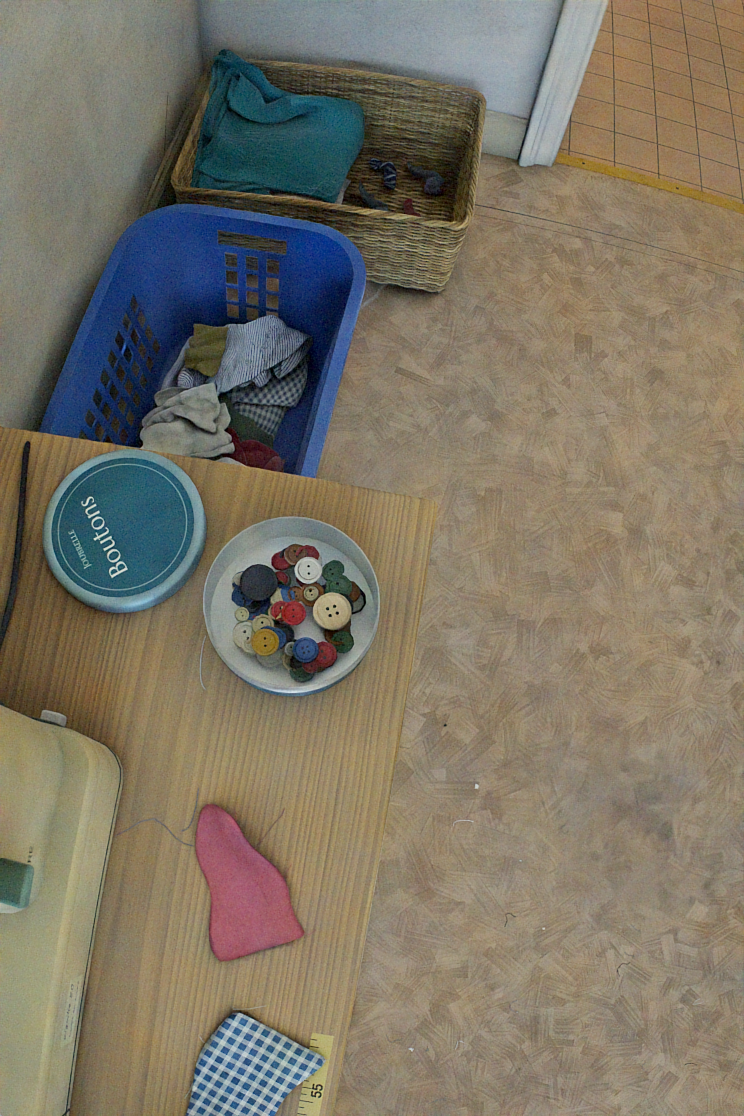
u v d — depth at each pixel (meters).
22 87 0.862
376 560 0.604
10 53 0.804
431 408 1.469
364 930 0.531
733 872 1.268
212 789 0.551
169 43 1.304
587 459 1.461
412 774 1.289
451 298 1.539
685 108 1.764
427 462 1.438
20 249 0.999
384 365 1.487
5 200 0.918
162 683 0.569
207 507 0.607
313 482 0.618
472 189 1.353
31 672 0.564
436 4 1.321
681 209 1.656
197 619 0.583
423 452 1.443
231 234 1.440
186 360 1.335
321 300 1.357
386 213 1.325
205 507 0.607
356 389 1.470
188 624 0.582
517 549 1.404
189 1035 0.501
